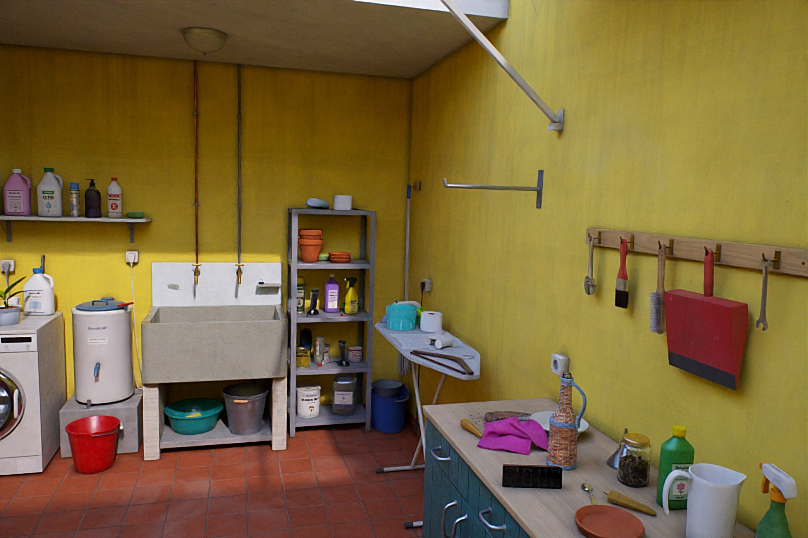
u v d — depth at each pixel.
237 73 4.067
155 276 4.079
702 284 1.669
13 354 3.358
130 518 3.045
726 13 1.586
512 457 1.871
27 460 3.446
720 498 1.365
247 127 4.126
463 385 3.407
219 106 4.063
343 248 4.404
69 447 3.697
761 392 1.483
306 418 4.207
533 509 1.560
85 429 3.663
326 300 4.246
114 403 3.815
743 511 1.535
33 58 3.747
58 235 3.906
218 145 4.092
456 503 1.993
